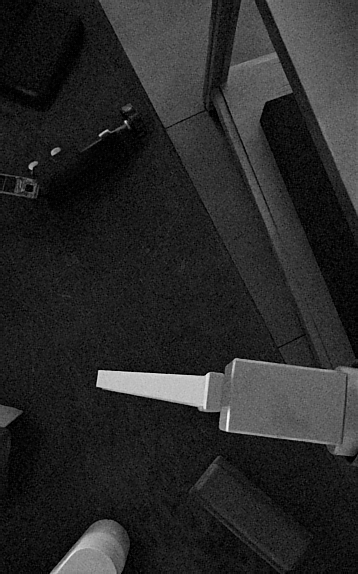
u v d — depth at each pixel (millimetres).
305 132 1484
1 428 623
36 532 721
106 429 739
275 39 1068
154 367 750
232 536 720
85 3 825
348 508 725
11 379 748
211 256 772
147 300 763
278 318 1667
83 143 795
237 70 1617
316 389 479
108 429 739
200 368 750
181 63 1781
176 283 766
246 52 1787
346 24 1037
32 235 776
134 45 1790
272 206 1560
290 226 1552
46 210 781
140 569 714
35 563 715
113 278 767
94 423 740
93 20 821
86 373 749
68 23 792
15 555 717
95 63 812
